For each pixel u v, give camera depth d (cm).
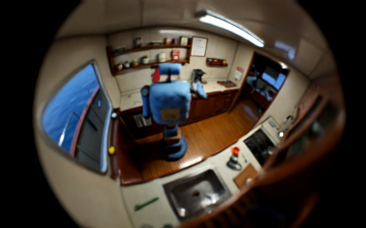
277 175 17.1
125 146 111.6
